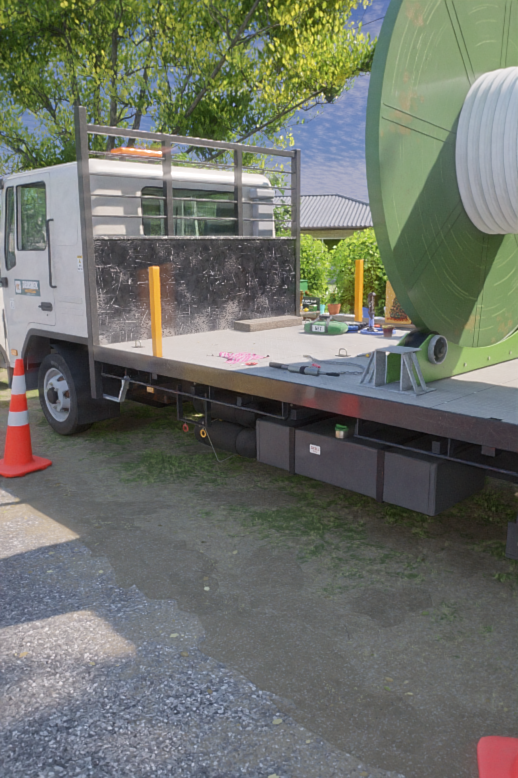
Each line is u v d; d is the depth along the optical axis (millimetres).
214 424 4954
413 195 3300
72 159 13835
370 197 3154
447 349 3624
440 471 3267
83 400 5759
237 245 6008
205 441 5012
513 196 3426
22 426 5111
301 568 3584
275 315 6499
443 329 3704
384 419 3212
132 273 5263
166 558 3711
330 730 2370
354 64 10140
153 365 4549
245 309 6200
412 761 2220
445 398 3264
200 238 5685
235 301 6095
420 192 3340
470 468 3497
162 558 3711
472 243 3793
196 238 5655
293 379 3763
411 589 3351
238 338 5458
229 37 10710
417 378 3504
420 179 3323
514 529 2945
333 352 4700
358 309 6103
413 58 3132
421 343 3561
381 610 3160
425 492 3299
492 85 3435
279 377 3824
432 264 3521
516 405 3109
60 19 14483
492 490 4674
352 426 3920
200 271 5750
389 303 7972
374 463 3503
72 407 5889
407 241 3323
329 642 2907
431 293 3557
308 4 11774
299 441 3877
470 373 3891
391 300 7949
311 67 10377
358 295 6077
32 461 5252
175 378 4823
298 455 3902
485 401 3194
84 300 5293
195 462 5355
